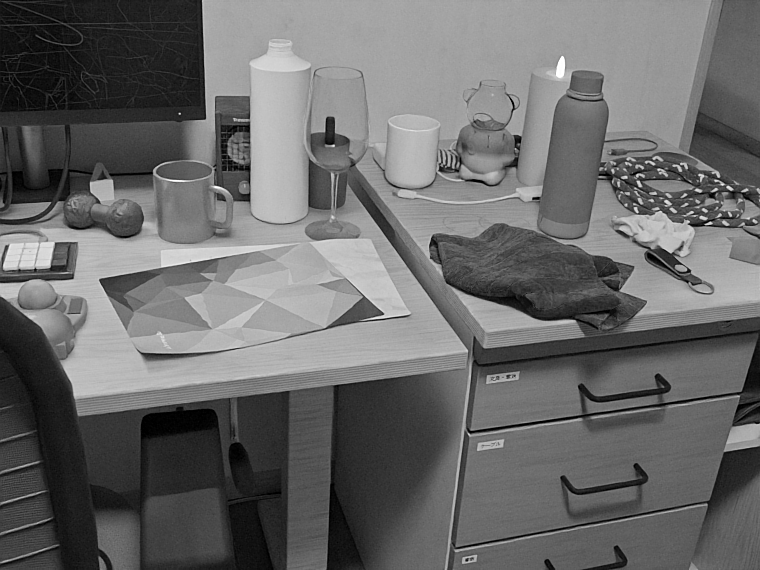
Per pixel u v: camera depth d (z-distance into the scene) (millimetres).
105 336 962
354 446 1645
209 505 858
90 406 871
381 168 1415
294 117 1181
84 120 1130
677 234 1199
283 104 1167
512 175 1421
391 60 1472
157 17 1098
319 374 934
